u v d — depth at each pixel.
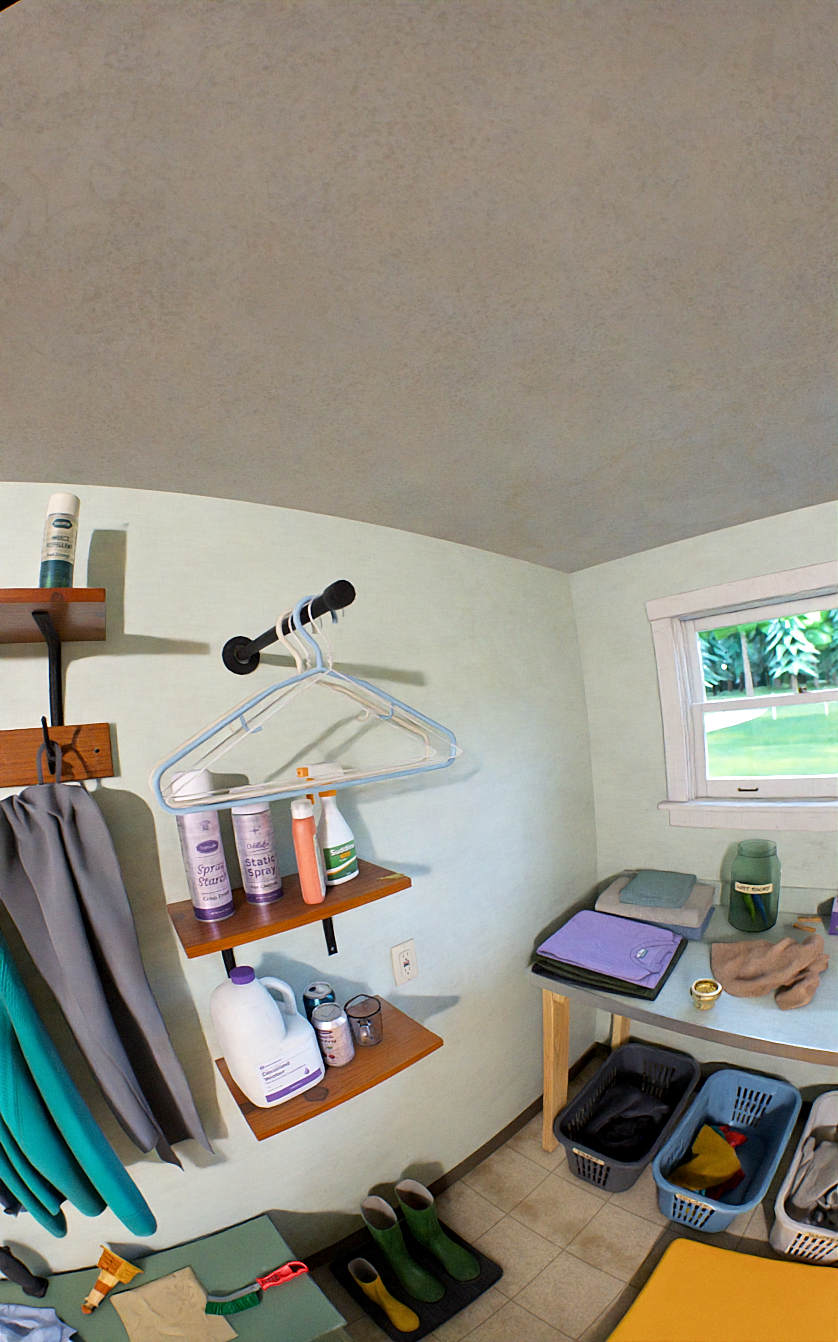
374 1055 0.673
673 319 0.389
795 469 0.733
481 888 1.139
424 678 1.077
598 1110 1.056
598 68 0.095
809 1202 0.403
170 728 0.691
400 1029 0.753
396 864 0.971
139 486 0.657
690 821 1.261
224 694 0.762
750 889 0.967
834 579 0.883
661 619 1.310
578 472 0.825
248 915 0.611
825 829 0.928
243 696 0.786
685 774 1.274
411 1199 0.759
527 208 0.255
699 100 0.099
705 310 0.362
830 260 0.219
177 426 0.529
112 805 0.611
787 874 1.018
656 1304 0.323
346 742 0.921
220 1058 0.637
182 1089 0.521
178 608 0.715
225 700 0.762
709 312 0.363
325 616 0.915
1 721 0.501
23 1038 0.337
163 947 0.625
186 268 0.273
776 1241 0.370
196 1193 0.506
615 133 0.157
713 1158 0.723
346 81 0.116
